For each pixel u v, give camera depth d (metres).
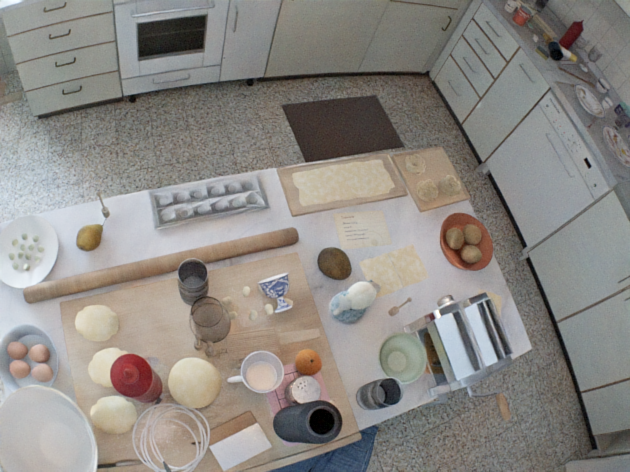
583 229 1.822
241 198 1.092
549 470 1.787
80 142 1.981
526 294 2.239
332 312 0.986
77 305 0.859
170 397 0.831
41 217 0.920
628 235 1.560
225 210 1.067
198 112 2.235
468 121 2.479
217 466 0.789
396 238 1.166
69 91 1.834
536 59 1.827
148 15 1.574
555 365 2.081
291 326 0.969
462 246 1.205
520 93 2.025
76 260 0.922
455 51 2.411
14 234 0.891
